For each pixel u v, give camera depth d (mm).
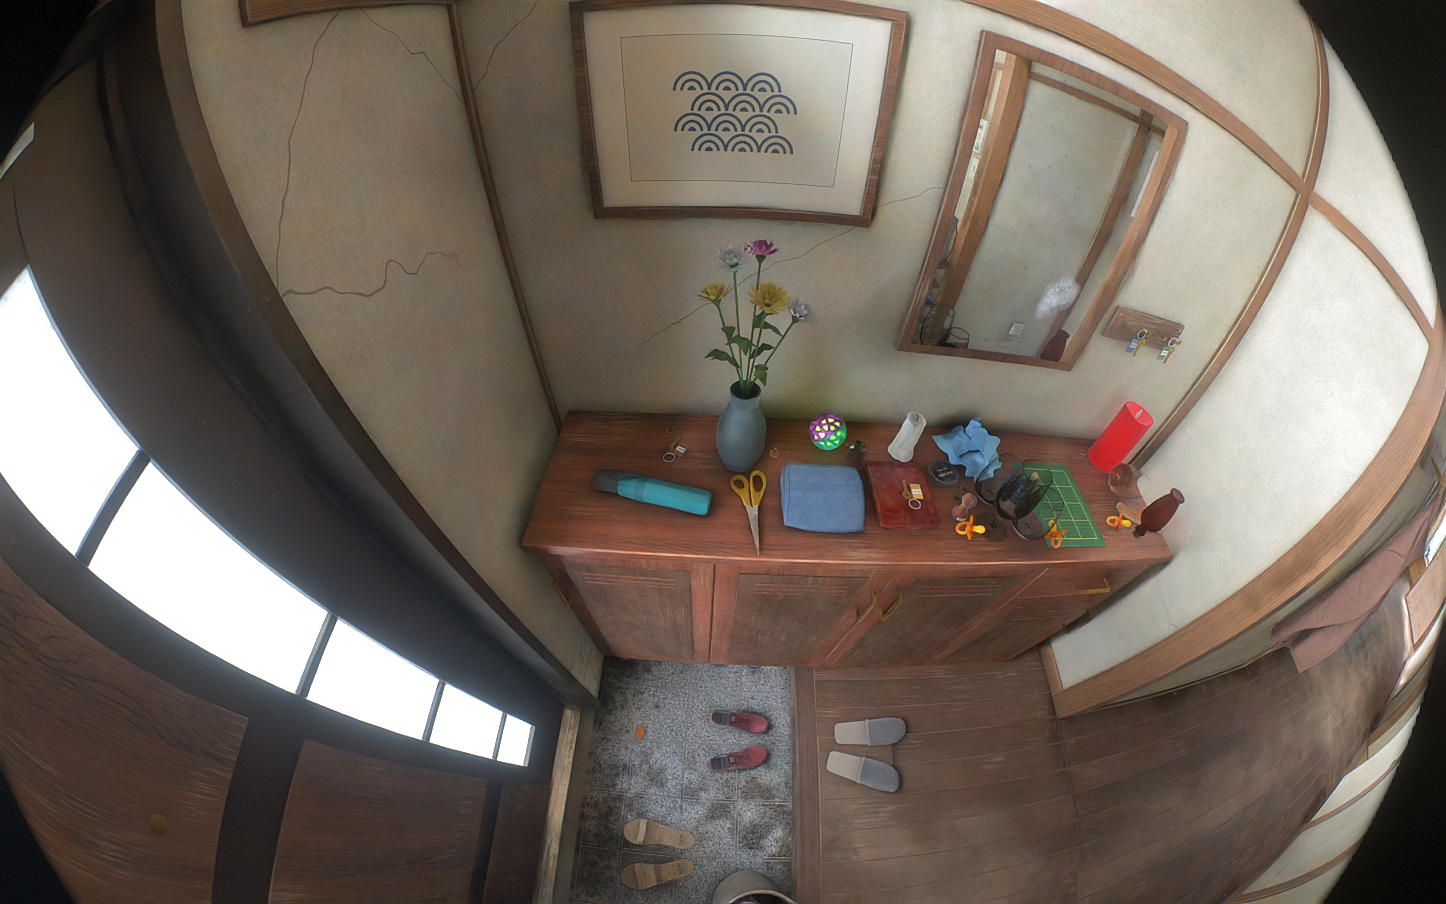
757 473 928
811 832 1138
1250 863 574
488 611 776
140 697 195
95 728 132
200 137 171
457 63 490
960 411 991
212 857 208
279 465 406
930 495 870
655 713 1553
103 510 189
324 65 275
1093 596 947
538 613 1024
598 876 1173
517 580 907
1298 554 482
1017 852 1005
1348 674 846
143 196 170
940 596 931
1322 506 425
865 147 581
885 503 878
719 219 704
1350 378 326
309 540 453
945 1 395
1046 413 964
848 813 1168
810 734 1340
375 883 449
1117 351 794
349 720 491
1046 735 1249
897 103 528
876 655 1283
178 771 212
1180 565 878
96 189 120
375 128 382
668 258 766
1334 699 821
